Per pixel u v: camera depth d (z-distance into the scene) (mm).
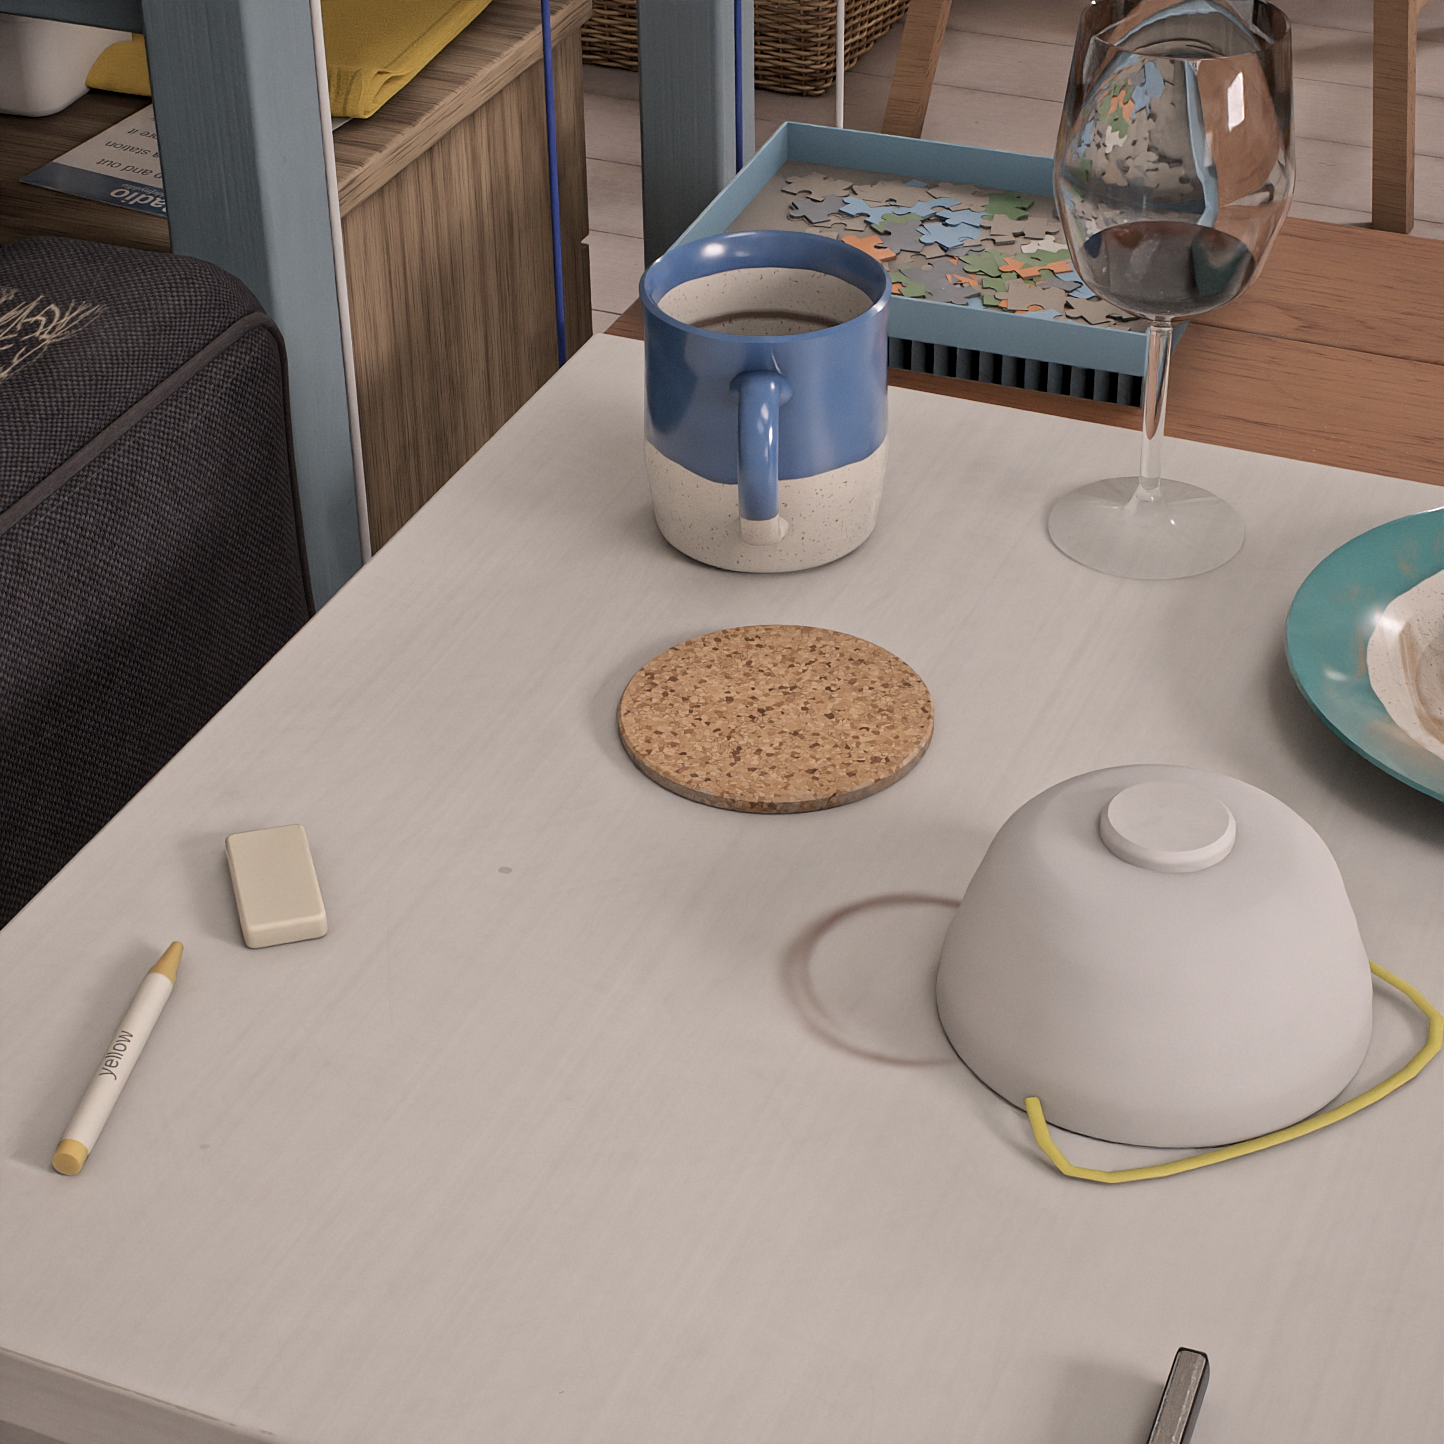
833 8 2806
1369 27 2990
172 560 1097
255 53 1247
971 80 2886
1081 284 1447
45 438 1038
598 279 2527
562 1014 816
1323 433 1354
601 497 1053
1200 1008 754
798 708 929
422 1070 797
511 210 1686
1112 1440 685
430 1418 694
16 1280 733
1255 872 771
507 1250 740
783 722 922
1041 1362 706
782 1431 689
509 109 1656
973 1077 792
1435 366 1408
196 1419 698
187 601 1113
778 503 957
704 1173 762
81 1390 710
